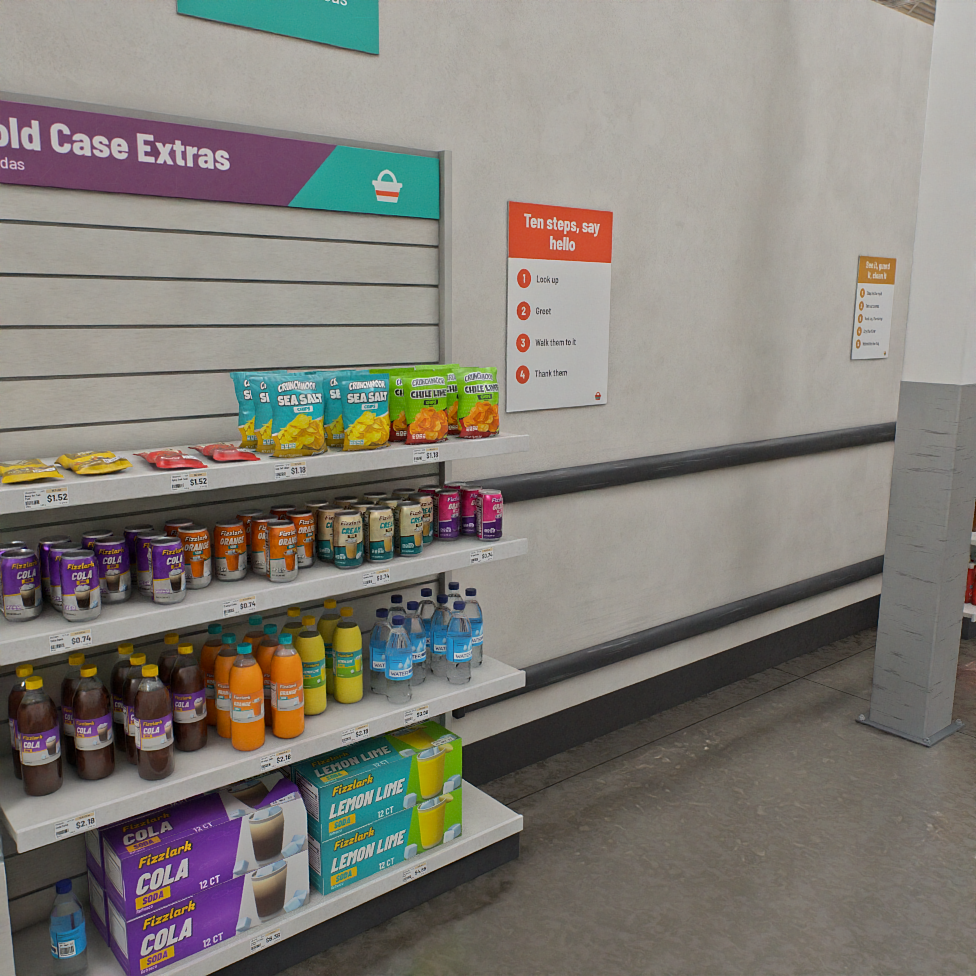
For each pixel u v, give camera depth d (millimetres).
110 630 1677
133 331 1954
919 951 2135
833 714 3385
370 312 2313
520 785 2861
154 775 1810
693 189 3073
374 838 2182
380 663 2210
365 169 2234
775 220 3384
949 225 2919
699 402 3264
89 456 1741
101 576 1767
